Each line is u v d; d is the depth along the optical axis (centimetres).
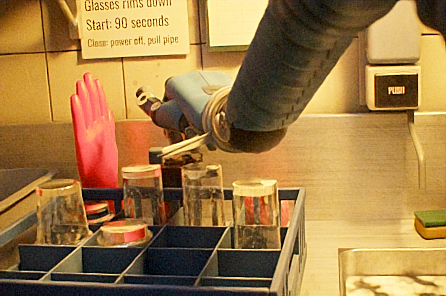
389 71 107.3
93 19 121.2
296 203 92.3
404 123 114.9
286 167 119.8
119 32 121.0
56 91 126.1
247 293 63.4
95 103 110.1
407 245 105.5
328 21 47.7
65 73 125.1
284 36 54.6
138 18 119.9
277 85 61.5
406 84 104.1
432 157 115.4
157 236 90.6
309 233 114.2
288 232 79.9
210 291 64.1
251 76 63.7
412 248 104.1
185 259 85.4
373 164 117.3
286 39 54.6
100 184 110.4
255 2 114.6
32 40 124.6
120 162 124.4
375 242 107.8
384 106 105.4
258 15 115.0
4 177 118.0
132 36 120.8
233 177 121.7
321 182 119.4
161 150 77.8
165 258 85.9
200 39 120.1
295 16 51.0
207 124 83.3
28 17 123.7
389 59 106.6
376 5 46.1
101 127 110.9
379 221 118.6
